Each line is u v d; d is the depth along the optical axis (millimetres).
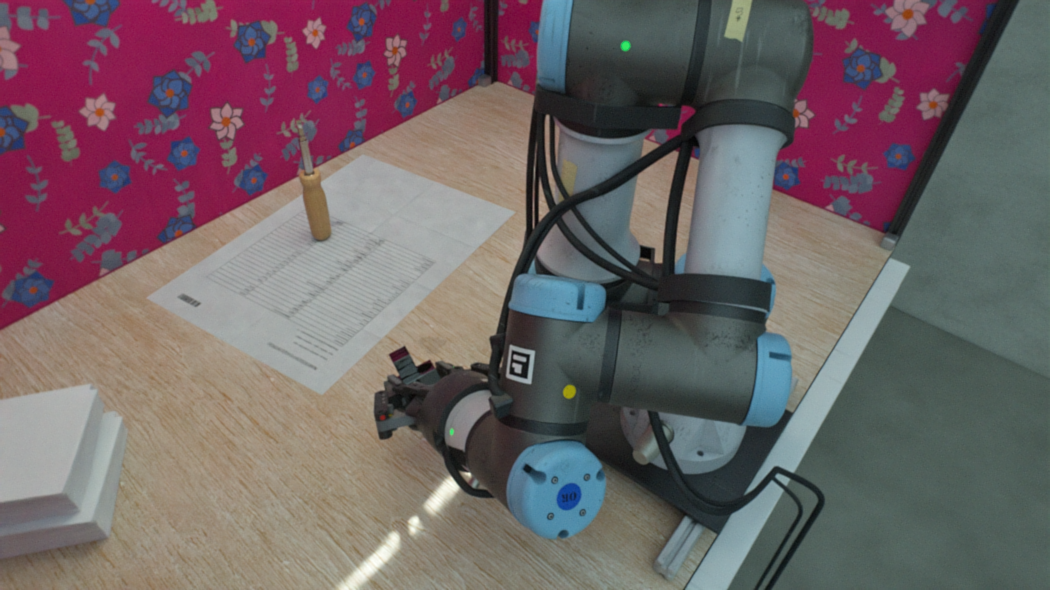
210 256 938
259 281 905
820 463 1663
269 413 750
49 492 581
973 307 1930
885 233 1038
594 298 436
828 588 1434
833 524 1544
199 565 622
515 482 428
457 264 946
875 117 958
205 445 716
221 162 965
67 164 800
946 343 1983
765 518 684
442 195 1065
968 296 1923
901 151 961
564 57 445
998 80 1613
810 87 992
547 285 429
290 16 949
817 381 820
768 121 426
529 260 522
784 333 873
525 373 435
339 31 1026
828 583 1442
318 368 799
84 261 869
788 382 419
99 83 789
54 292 855
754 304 425
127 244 906
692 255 446
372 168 1113
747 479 682
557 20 438
